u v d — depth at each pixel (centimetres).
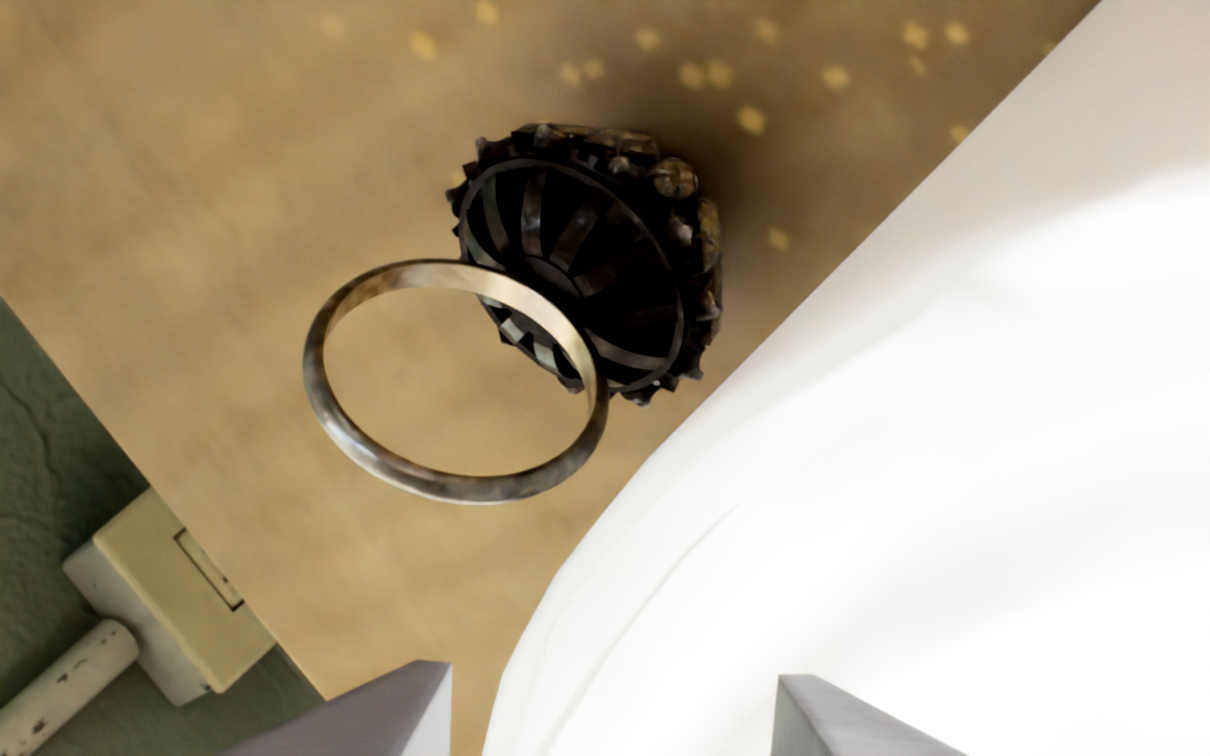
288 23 20.1
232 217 21.7
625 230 18.7
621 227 18.7
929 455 11.0
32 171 23.0
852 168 17.8
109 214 22.6
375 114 20.1
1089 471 10.6
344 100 20.2
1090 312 10.2
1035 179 10.6
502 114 19.3
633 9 18.1
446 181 20.0
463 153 19.8
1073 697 11.3
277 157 21.0
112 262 23.0
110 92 21.8
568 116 19.0
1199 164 9.8
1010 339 10.5
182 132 21.5
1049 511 10.8
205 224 22.0
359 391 22.0
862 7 17.0
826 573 11.8
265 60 20.5
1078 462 10.6
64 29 21.7
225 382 23.0
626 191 17.5
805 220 18.2
